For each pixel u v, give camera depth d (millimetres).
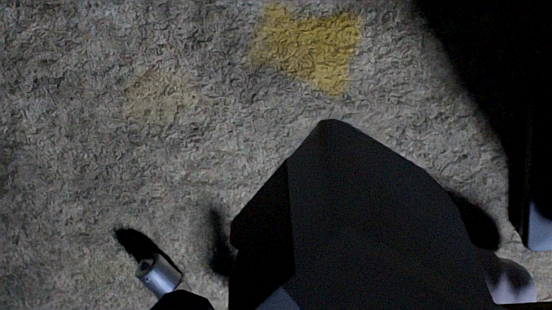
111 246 329
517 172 288
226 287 338
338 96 275
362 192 57
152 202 313
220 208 311
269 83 274
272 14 258
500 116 274
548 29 253
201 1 258
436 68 265
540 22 252
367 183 58
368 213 55
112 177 307
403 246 54
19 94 286
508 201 297
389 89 272
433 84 269
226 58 270
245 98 279
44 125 294
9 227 328
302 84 273
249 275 58
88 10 263
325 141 59
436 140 283
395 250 53
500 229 306
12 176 310
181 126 289
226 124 287
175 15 262
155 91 281
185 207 313
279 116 282
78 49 273
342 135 62
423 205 62
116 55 273
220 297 343
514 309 69
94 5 262
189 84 278
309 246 51
